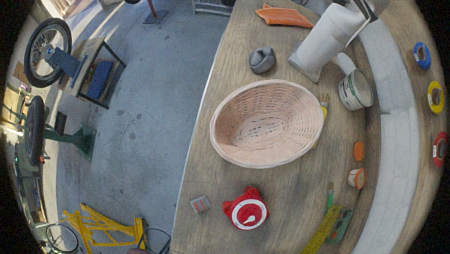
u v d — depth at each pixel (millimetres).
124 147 1124
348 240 232
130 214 985
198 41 1405
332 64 391
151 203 1040
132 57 1323
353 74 291
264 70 336
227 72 348
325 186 303
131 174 1079
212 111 324
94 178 1011
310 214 285
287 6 444
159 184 1087
